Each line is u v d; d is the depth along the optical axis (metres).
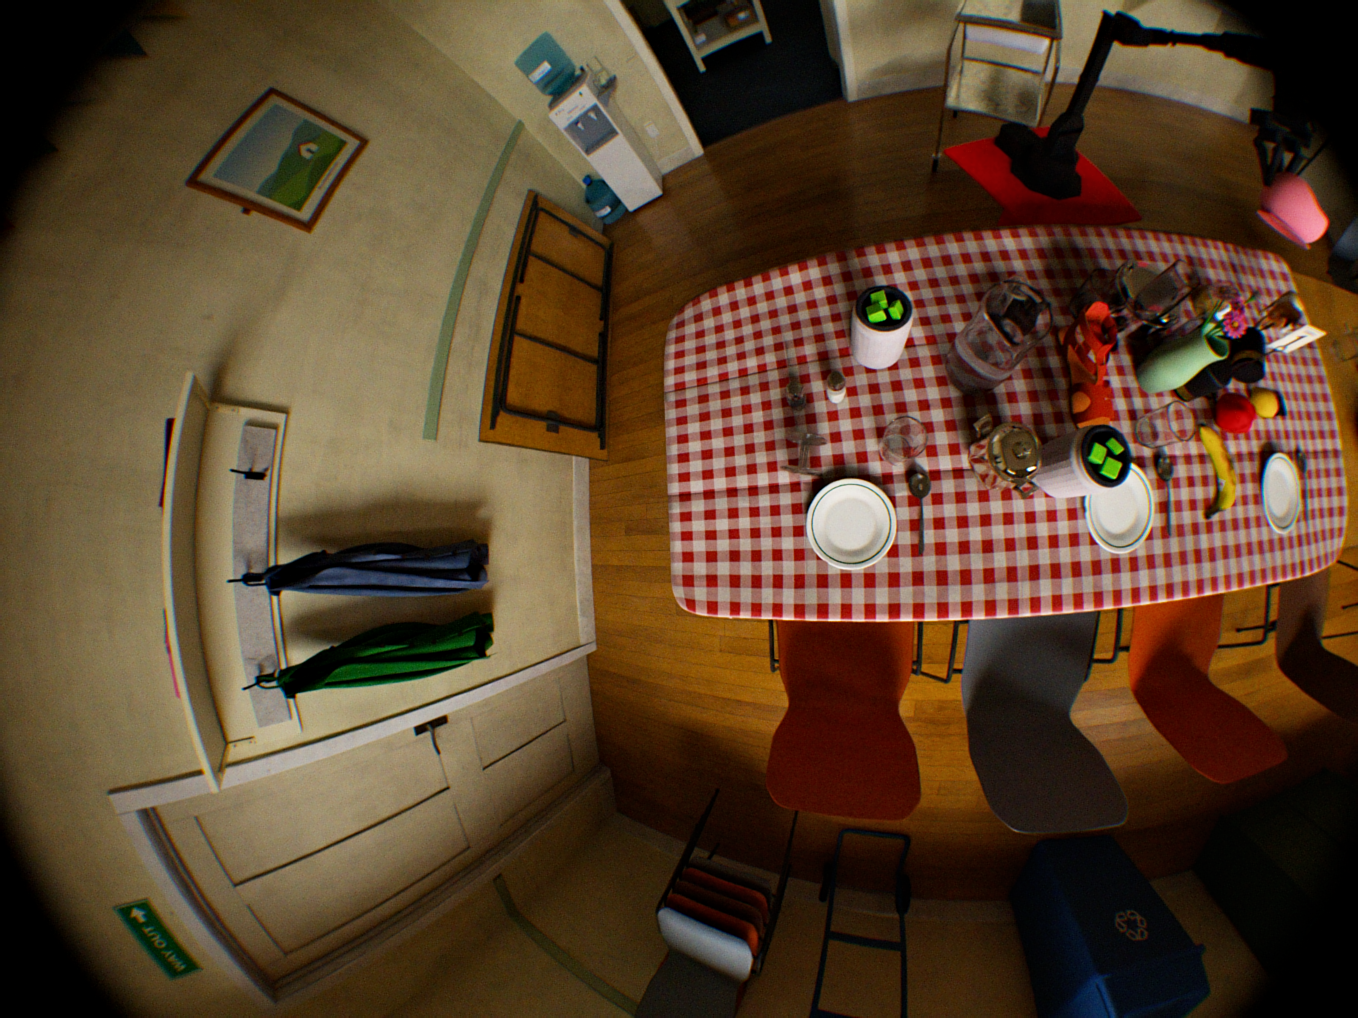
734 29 1.118
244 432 0.416
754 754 1.294
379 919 0.435
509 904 0.864
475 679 1.090
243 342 0.382
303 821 0.410
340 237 0.558
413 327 0.890
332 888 0.372
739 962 0.549
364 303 0.703
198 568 0.309
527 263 1.302
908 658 0.684
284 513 0.545
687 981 0.568
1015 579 0.378
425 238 0.851
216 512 0.360
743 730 1.329
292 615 0.541
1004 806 0.335
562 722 1.571
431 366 0.981
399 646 0.733
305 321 0.538
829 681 0.786
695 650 1.467
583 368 1.636
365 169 0.535
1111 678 0.567
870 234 1.061
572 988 0.551
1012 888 0.561
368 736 0.659
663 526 1.571
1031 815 0.290
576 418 1.595
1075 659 0.450
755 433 0.627
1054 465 0.309
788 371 0.593
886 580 0.493
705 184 1.502
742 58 1.337
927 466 0.467
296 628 0.545
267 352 0.453
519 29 0.540
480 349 1.180
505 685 1.203
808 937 0.769
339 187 0.483
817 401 0.566
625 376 1.728
